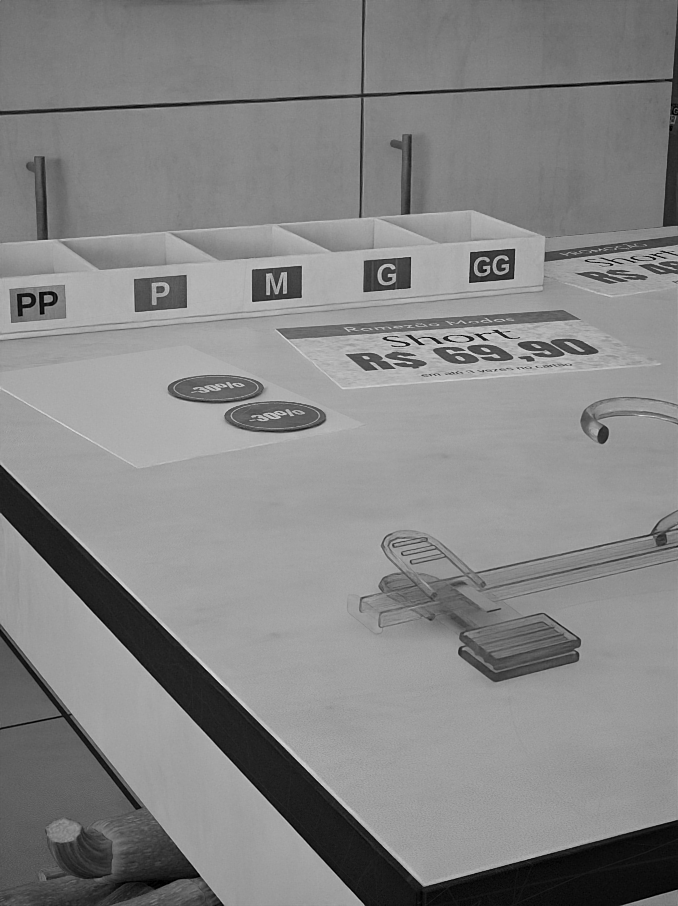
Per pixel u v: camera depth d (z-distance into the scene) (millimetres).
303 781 434
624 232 1090
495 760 442
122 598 542
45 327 833
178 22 1999
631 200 2341
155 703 647
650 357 807
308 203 2134
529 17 2196
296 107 2092
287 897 556
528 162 2254
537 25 2204
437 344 825
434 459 666
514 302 910
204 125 2047
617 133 2302
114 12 1963
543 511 614
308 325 860
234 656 498
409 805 420
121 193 2026
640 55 2284
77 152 1989
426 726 459
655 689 481
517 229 947
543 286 946
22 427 699
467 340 832
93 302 838
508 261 921
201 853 623
